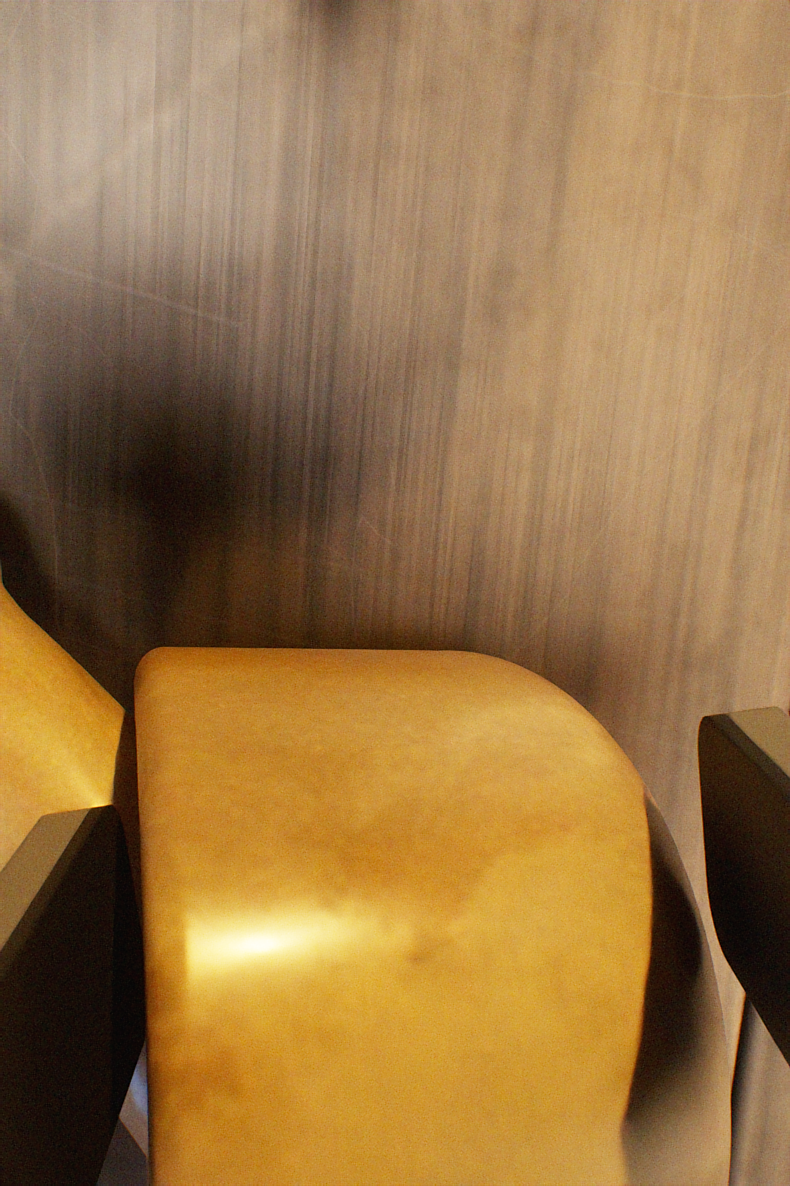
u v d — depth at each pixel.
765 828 0.084
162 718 0.095
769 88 0.147
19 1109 0.072
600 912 0.092
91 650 0.145
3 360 0.135
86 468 0.140
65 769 0.112
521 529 0.153
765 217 0.150
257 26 0.133
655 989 0.091
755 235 0.151
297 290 0.140
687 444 0.155
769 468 0.158
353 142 0.138
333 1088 0.080
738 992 0.176
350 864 0.088
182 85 0.133
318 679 0.105
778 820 0.081
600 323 0.149
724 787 0.094
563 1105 0.085
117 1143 0.160
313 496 0.146
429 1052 0.083
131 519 0.142
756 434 0.157
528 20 0.139
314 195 0.138
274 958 0.082
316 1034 0.081
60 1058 0.080
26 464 0.138
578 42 0.141
